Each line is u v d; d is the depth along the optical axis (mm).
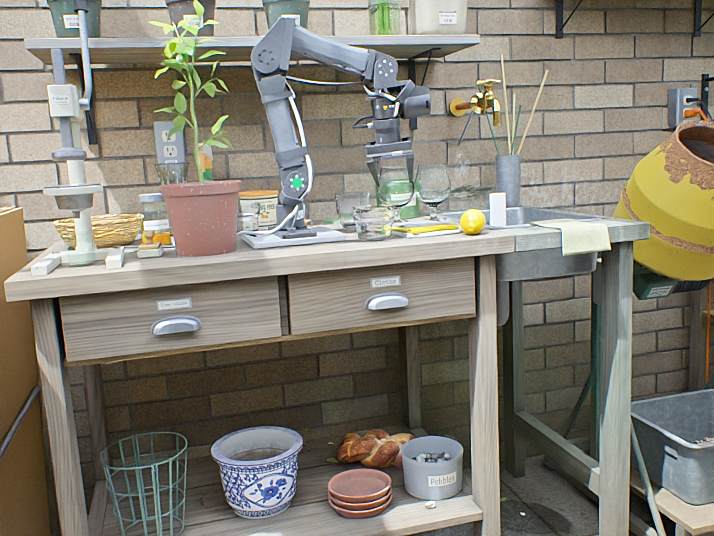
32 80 1728
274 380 2015
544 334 2236
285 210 1491
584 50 2123
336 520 1551
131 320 1278
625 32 2149
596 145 2183
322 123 1939
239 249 1422
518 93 2086
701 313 2267
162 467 1864
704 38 2229
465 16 1757
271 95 1446
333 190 1976
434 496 1613
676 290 2027
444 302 1444
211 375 1962
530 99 2099
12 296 1187
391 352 2102
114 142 1800
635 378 2358
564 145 2154
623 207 1848
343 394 2079
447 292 1442
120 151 1807
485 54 2037
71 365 1279
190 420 1972
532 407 2267
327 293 1372
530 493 2062
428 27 1736
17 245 1599
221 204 1344
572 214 1743
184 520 1586
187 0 1590
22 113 1732
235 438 1681
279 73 1443
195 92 1836
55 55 1243
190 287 1298
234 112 1872
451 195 2074
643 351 2353
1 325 1414
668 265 1788
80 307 1251
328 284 1370
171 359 1927
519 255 1580
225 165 1886
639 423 1868
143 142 1819
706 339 2289
